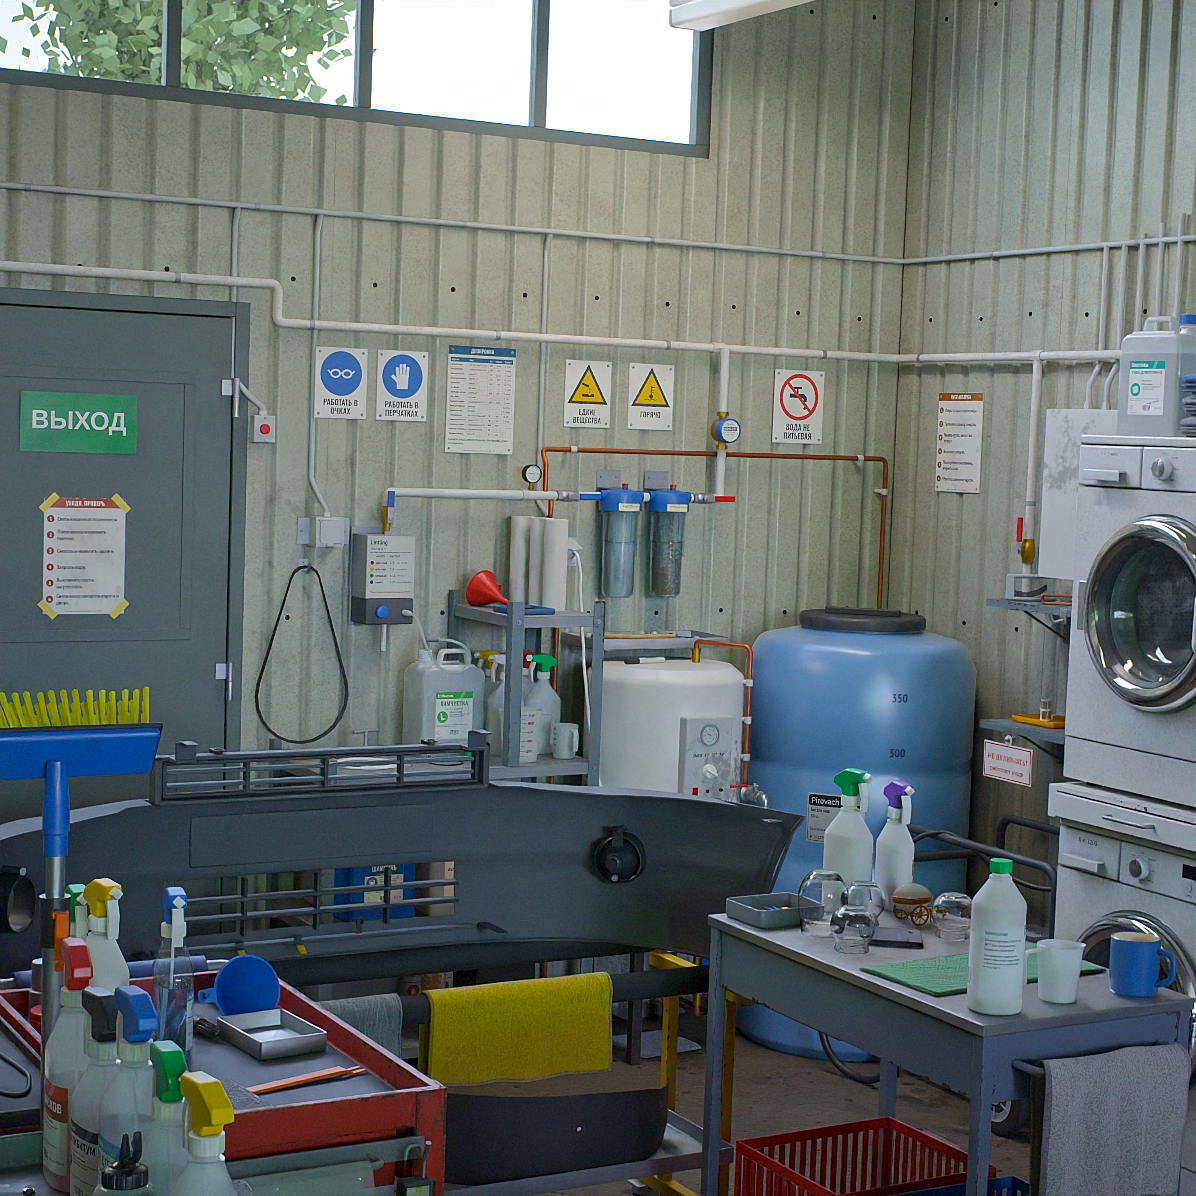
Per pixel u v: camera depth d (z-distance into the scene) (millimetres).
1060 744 6094
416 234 5923
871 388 6716
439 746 4310
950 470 6519
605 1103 4211
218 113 5625
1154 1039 3559
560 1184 4152
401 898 5659
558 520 5923
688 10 5678
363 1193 4068
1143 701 4992
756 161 6440
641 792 4413
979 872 6420
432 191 5948
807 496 6630
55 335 5475
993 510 6352
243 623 5780
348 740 5959
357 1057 3155
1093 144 5968
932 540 6614
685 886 4424
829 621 6185
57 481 5510
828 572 6695
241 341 5707
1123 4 5861
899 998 3558
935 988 3561
